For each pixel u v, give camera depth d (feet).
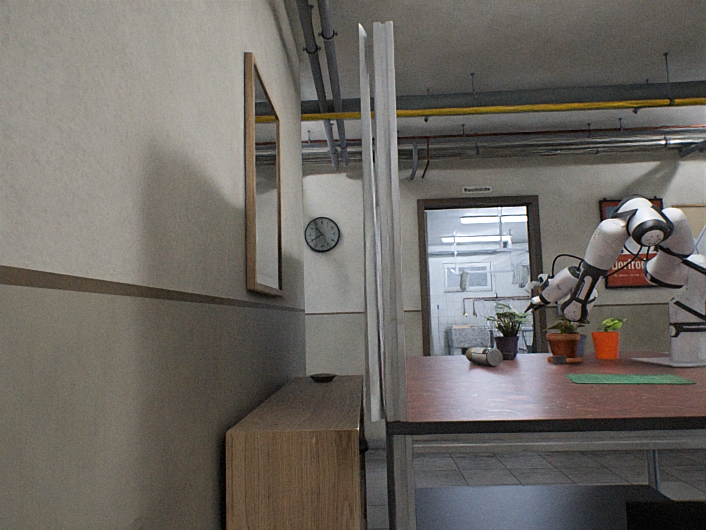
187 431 3.178
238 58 4.839
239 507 3.700
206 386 3.576
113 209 2.329
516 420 3.233
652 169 14.536
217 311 3.897
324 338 14.392
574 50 9.703
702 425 3.174
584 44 9.496
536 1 8.145
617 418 3.203
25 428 1.688
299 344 8.493
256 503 3.699
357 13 8.326
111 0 2.374
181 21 3.307
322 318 14.446
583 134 13.430
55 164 1.900
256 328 5.246
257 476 3.717
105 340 2.221
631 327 14.146
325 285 14.531
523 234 31.982
